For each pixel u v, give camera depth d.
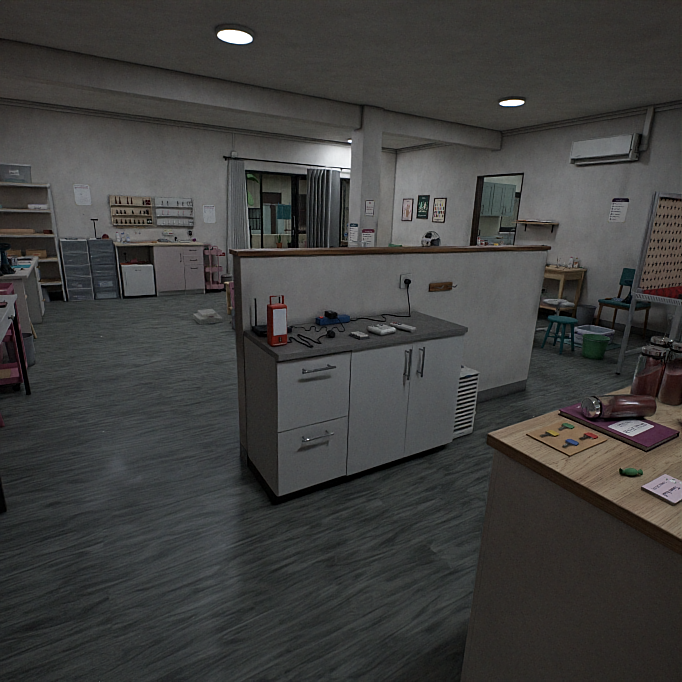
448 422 2.574
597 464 0.905
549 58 3.766
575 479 0.850
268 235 10.751
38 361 3.969
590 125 5.803
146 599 1.592
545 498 0.919
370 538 1.928
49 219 6.434
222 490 2.225
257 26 3.307
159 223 7.202
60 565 1.730
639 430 1.030
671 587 0.729
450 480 2.372
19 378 3.303
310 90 4.984
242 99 4.832
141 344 4.559
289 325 2.338
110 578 1.677
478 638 1.146
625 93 4.709
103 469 2.370
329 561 1.793
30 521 1.964
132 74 4.255
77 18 3.268
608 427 1.040
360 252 2.444
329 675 1.350
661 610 0.747
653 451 0.964
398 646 1.448
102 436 2.710
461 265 2.901
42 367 3.826
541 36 3.321
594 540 0.836
